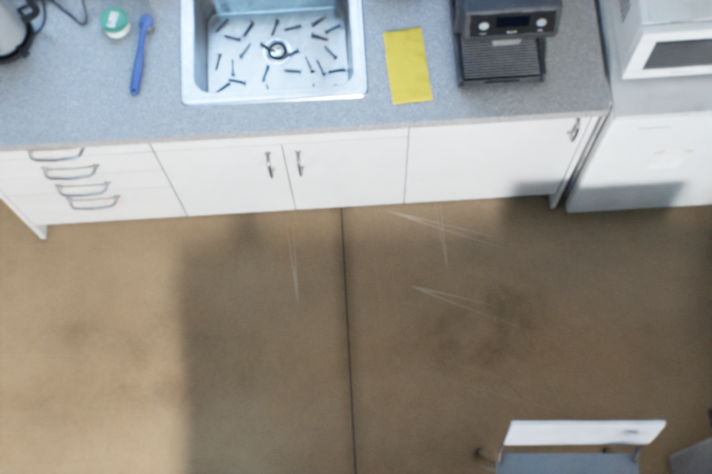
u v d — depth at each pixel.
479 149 3.224
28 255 3.774
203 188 3.407
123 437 3.559
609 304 3.667
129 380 3.620
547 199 3.797
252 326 3.671
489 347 3.628
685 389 3.567
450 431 3.539
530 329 3.645
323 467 3.511
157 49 3.002
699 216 3.763
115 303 3.709
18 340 3.675
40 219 3.599
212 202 3.533
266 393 3.595
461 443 3.526
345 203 3.614
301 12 3.224
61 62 2.995
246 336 3.660
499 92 2.935
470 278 3.709
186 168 3.239
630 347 3.617
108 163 3.169
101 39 3.016
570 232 3.755
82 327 3.684
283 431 3.552
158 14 3.038
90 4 3.053
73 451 3.548
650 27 2.755
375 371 3.610
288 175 3.379
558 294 3.683
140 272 3.744
